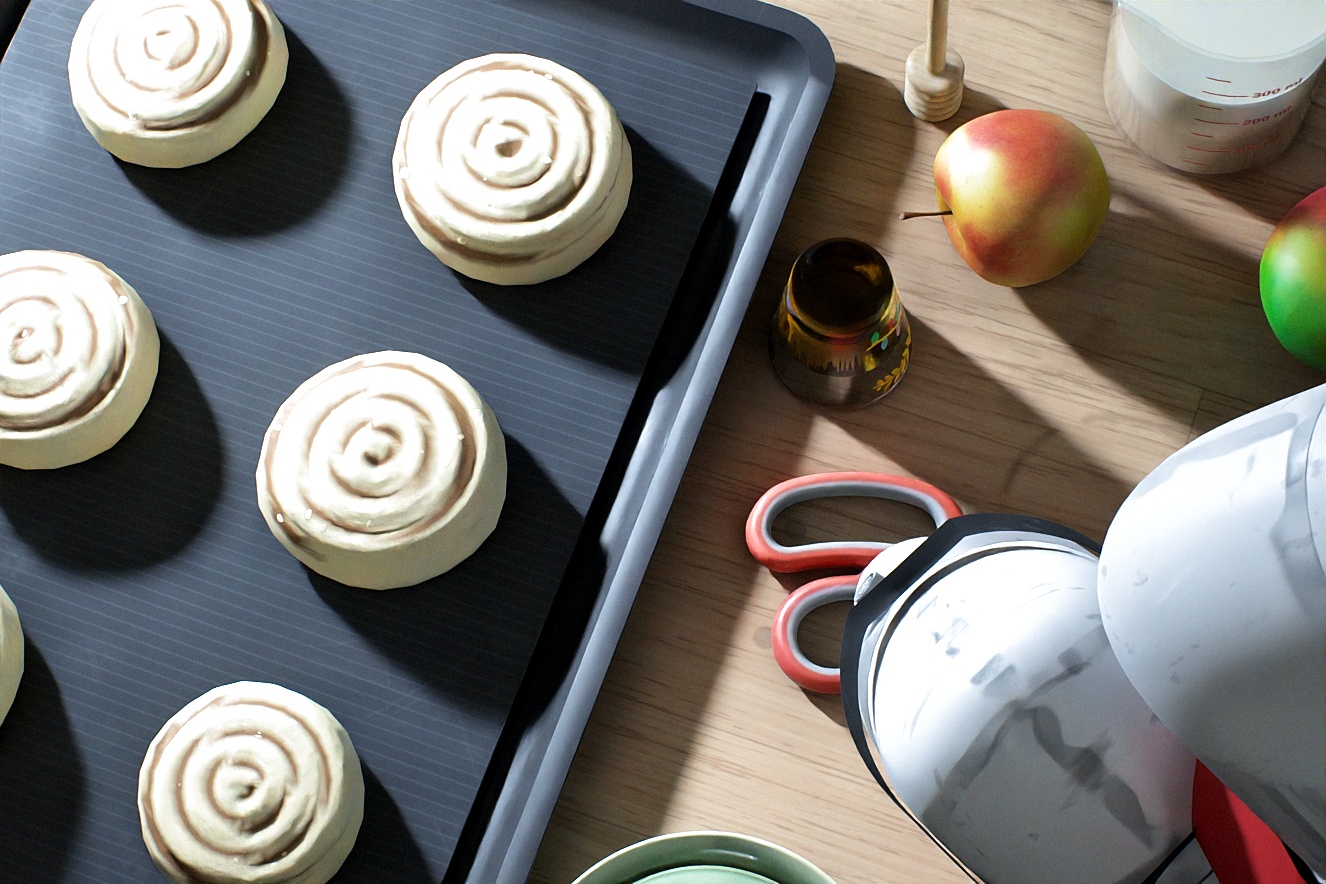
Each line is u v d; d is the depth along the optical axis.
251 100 1.060
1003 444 1.038
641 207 1.066
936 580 0.754
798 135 1.058
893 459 1.038
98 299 1.030
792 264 1.063
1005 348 1.049
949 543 0.760
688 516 1.035
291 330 1.057
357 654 1.019
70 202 1.077
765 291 1.060
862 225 1.066
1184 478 0.638
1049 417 1.041
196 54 1.058
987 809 0.691
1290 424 0.616
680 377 1.045
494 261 1.039
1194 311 1.051
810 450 1.041
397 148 1.048
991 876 0.707
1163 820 0.693
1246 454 0.623
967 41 1.087
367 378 1.015
